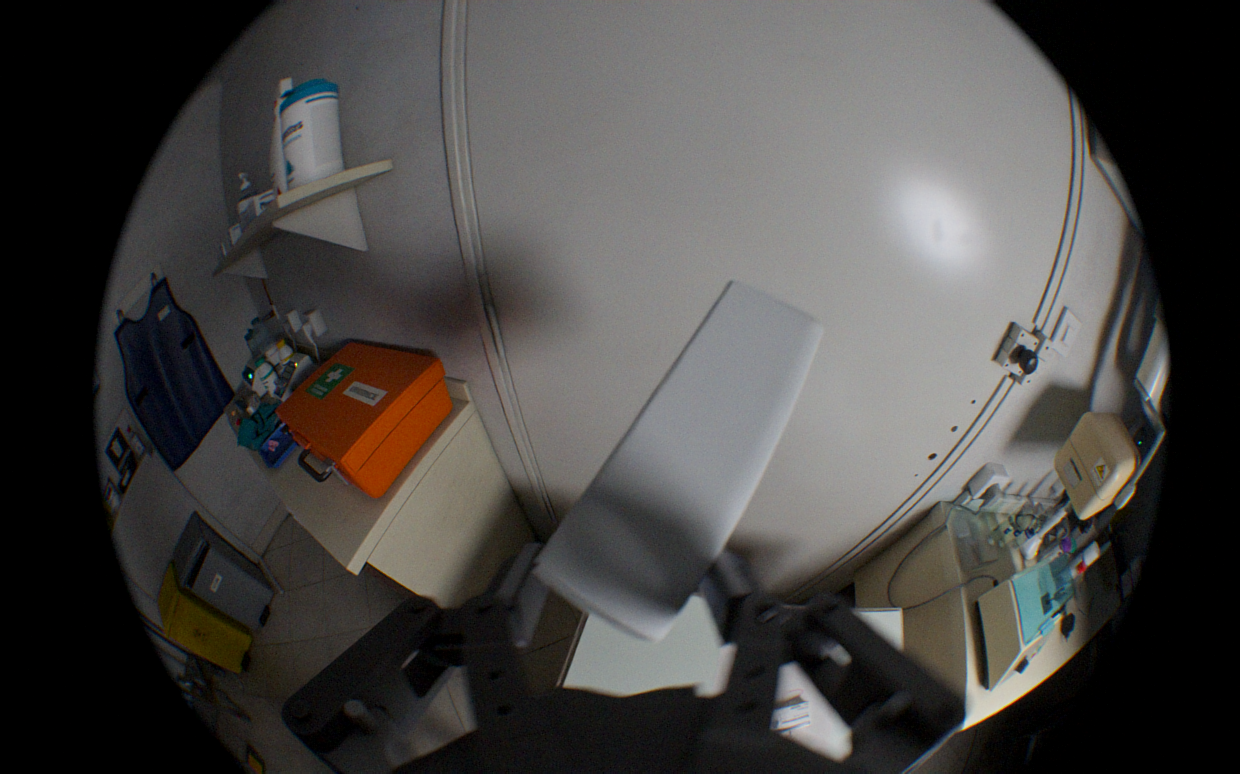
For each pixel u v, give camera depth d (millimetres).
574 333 487
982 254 215
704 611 427
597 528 102
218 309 589
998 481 362
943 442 407
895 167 212
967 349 299
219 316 605
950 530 434
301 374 665
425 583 547
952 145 156
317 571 948
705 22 168
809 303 356
